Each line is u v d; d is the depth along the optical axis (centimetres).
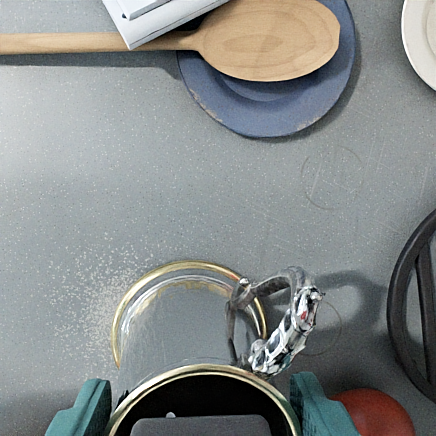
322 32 24.1
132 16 21.4
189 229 28.0
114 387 28.7
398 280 27.9
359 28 27.5
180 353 17.7
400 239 29.5
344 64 26.3
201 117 27.2
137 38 22.0
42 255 27.3
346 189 28.7
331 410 15.4
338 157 28.4
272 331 29.4
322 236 28.9
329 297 29.5
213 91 25.8
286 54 24.7
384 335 30.2
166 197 27.6
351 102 28.0
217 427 9.1
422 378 28.9
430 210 29.5
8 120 26.1
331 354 30.0
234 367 16.0
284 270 19.1
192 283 26.0
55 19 25.7
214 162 27.6
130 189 27.3
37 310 27.6
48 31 25.7
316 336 29.7
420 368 30.8
